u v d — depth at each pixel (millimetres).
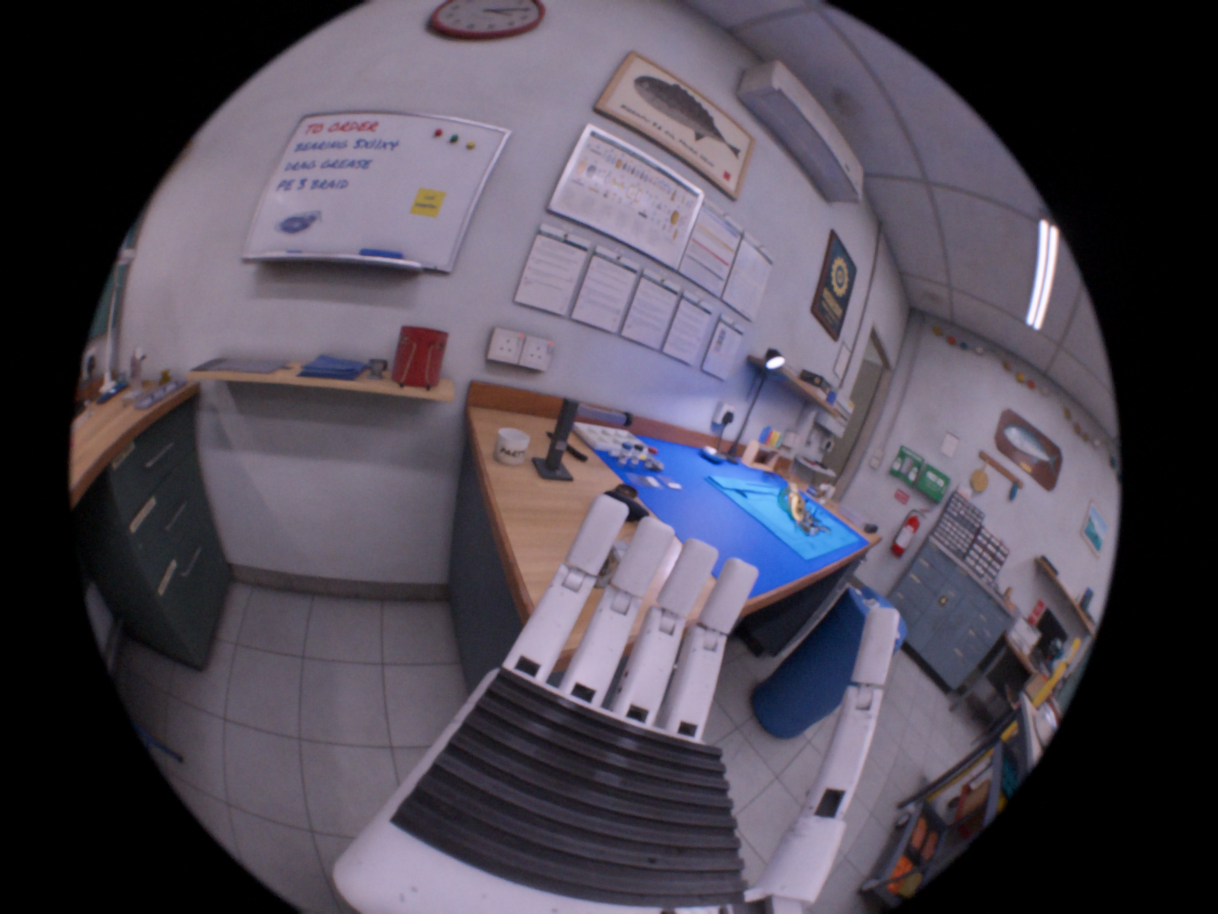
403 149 388
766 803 600
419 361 610
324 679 612
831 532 888
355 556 882
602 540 119
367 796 372
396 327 653
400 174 430
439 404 805
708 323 1038
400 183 445
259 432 558
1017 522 897
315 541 785
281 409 576
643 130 562
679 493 739
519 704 65
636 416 1082
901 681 1218
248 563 661
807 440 1739
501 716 59
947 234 672
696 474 931
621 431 1006
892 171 608
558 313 822
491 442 653
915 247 1069
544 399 914
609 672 96
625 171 639
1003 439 1071
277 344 496
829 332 1359
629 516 533
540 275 736
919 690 1113
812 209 926
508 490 504
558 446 588
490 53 260
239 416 500
